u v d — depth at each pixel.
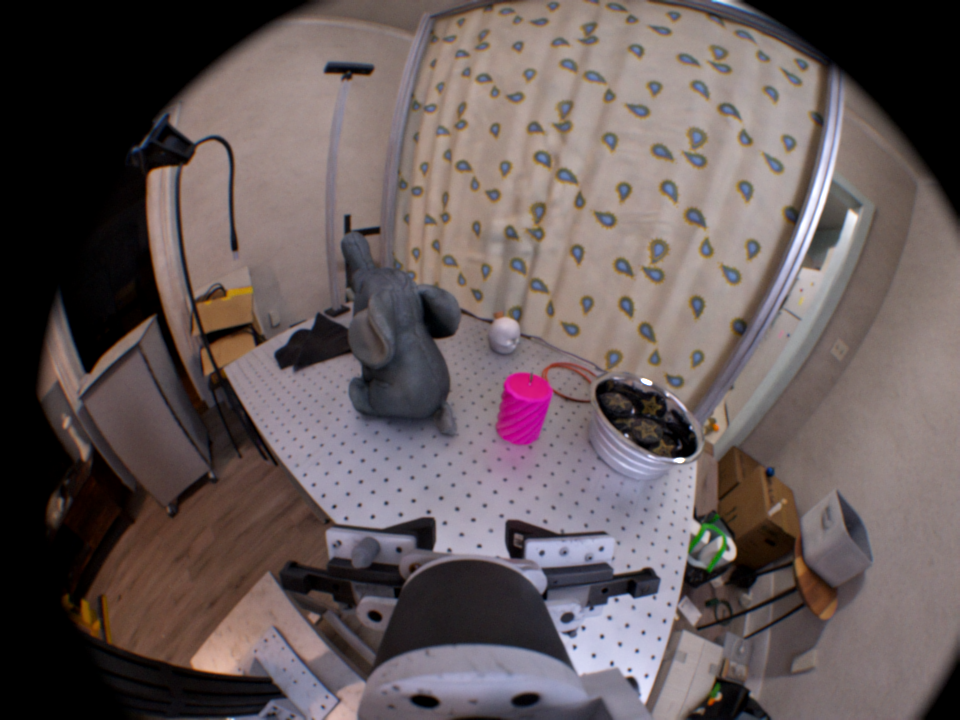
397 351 0.342
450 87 0.297
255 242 0.933
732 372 0.461
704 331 0.480
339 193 1.223
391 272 0.313
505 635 0.051
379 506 0.321
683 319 0.488
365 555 0.093
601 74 0.206
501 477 0.392
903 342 0.400
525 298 0.641
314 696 0.289
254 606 0.366
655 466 0.392
